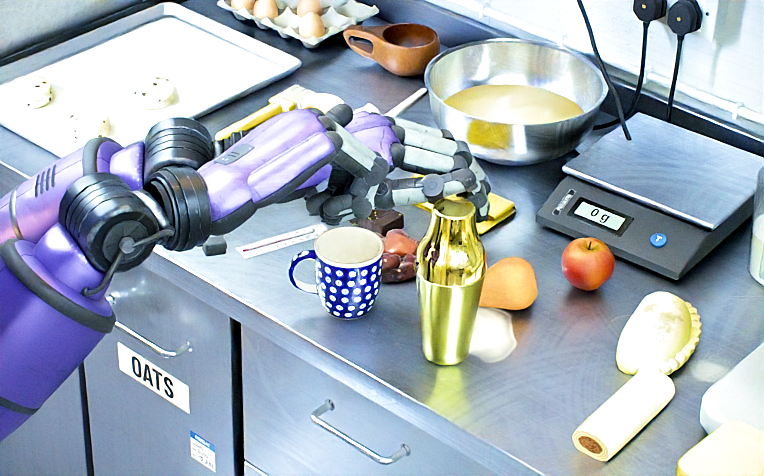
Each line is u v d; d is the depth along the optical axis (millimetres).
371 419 2074
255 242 2260
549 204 2307
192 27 2801
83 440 2611
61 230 1717
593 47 2409
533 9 2651
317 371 2111
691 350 2059
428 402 1981
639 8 2422
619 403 1939
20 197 2032
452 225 1931
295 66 2655
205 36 2774
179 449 2421
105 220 1674
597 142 2385
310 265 2218
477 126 2362
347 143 1788
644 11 2418
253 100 2597
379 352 2061
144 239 1696
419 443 2027
